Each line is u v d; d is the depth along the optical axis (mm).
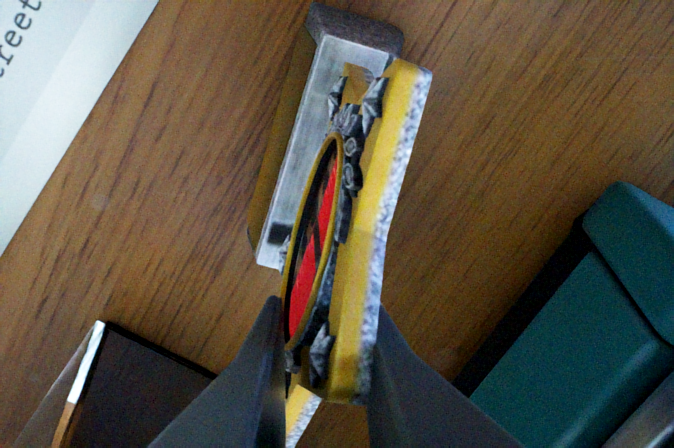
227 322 272
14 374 277
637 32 230
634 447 191
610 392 198
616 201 229
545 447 211
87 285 261
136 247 255
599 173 252
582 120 242
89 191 244
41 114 229
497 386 244
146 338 273
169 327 271
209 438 109
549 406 216
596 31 229
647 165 252
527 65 233
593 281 223
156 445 108
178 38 222
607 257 223
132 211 248
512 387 236
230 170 243
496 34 227
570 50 231
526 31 227
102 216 248
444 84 234
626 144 247
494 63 232
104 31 219
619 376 197
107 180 242
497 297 274
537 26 227
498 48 229
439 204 254
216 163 242
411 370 126
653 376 196
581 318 220
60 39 219
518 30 227
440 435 108
